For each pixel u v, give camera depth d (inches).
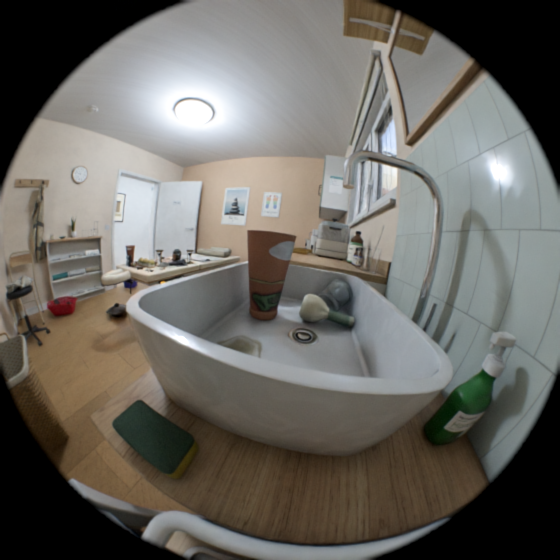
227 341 10.86
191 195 104.02
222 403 4.17
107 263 70.63
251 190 107.11
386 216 24.22
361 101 29.22
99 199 54.41
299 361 9.83
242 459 4.03
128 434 2.72
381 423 3.04
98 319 44.40
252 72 28.12
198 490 2.28
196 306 10.13
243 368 3.34
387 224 23.74
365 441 3.48
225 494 2.41
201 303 10.66
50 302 29.24
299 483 3.17
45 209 22.34
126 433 2.71
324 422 3.40
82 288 53.65
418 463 2.79
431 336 9.92
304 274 20.57
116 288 77.97
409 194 15.63
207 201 116.09
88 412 13.01
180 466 2.70
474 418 2.38
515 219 2.57
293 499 2.50
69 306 36.18
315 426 3.55
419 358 4.87
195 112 44.90
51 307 27.68
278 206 105.43
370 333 10.58
